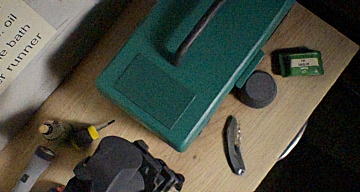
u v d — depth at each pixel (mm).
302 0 1283
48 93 650
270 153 627
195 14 510
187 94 487
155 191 465
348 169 1434
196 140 634
